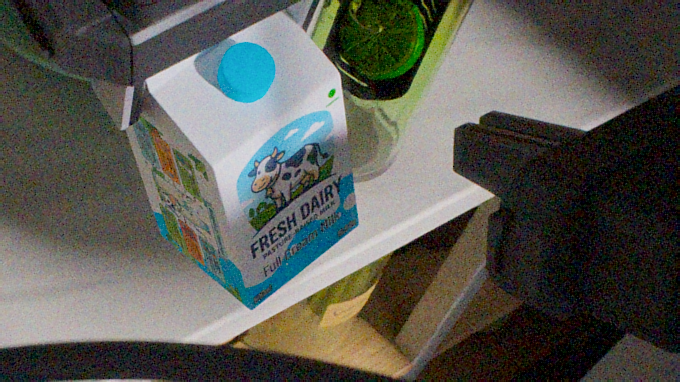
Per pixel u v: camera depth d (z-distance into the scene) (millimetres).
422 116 695
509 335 1516
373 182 663
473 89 714
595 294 393
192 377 165
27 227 607
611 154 393
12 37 596
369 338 1072
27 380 168
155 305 597
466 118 701
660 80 747
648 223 366
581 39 754
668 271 364
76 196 623
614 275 383
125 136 649
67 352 167
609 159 390
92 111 654
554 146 428
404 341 1061
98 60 334
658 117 414
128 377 167
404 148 680
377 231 646
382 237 646
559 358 1669
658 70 751
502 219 388
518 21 752
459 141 459
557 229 379
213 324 598
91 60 335
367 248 643
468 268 934
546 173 387
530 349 1510
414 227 663
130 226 619
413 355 1058
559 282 393
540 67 734
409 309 1096
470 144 455
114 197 626
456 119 699
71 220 614
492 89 717
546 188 384
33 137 637
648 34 767
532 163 393
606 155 393
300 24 411
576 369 1665
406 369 1065
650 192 375
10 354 168
